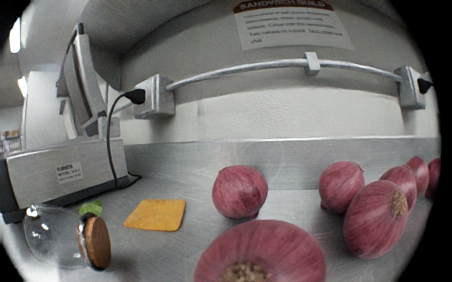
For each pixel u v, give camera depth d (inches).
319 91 7.89
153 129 15.63
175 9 10.59
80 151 7.19
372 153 4.98
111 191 9.81
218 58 11.09
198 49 11.73
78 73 7.38
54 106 29.46
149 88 11.15
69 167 6.16
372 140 4.92
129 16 9.45
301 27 6.99
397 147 3.18
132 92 10.28
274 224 2.09
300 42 7.50
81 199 6.75
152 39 14.42
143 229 5.36
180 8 10.56
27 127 16.37
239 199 5.15
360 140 5.54
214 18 10.42
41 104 22.35
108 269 2.43
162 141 15.19
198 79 10.71
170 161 12.74
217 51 11.01
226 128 11.75
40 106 22.00
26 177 2.39
